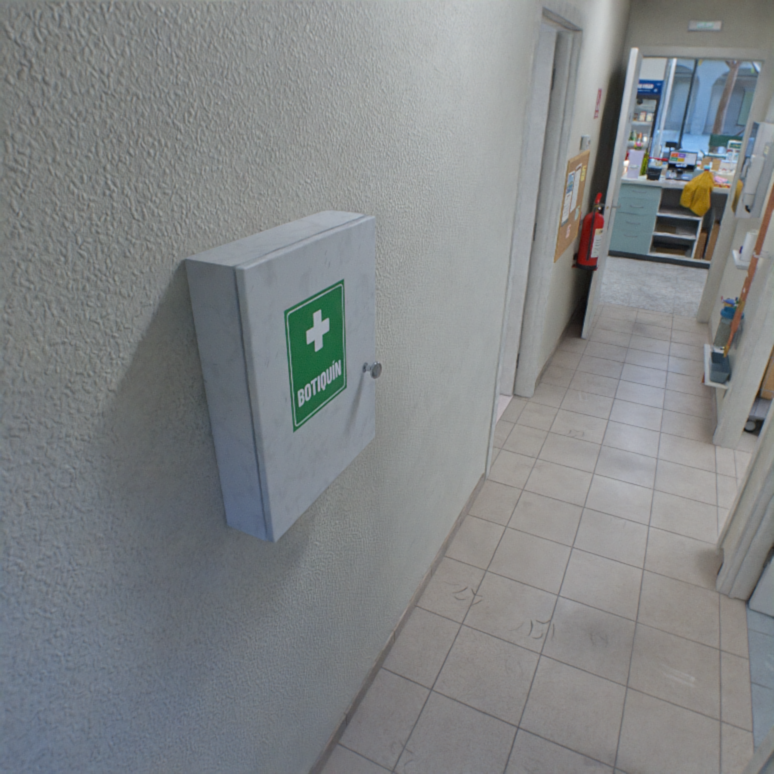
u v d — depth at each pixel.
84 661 0.727
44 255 0.562
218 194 0.765
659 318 4.915
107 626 0.753
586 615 2.141
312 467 0.975
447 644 2.029
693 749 1.681
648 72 8.317
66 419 0.628
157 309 0.714
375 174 1.149
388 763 1.657
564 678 1.906
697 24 3.938
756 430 3.311
